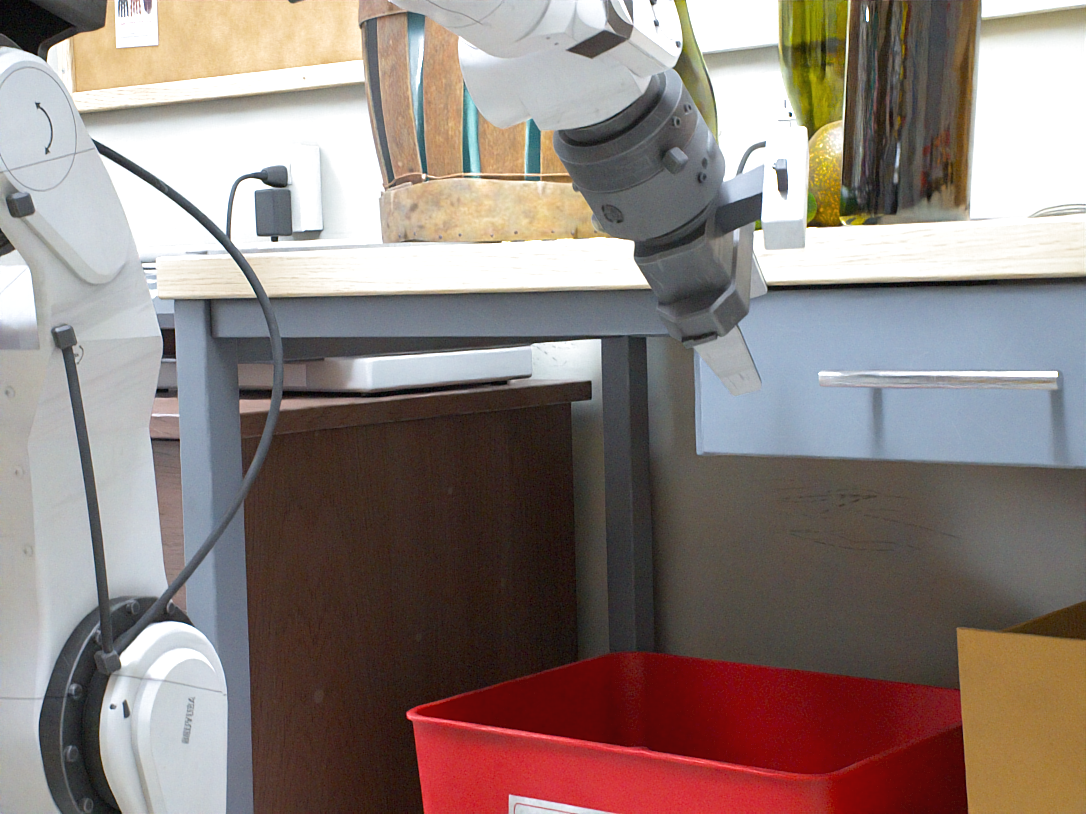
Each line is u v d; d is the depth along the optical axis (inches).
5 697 44.70
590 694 82.42
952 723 75.00
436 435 85.45
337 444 80.71
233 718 71.34
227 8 106.85
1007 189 80.48
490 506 88.41
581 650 95.85
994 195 80.84
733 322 49.09
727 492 89.88
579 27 42.52
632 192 46.95
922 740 67.15
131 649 45.02
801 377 54.66
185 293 69.67
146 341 45.94
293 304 67.43
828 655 87.26
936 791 68.63
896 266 52.35
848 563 86.25
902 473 84.30
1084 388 49.66
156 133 111.94
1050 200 79.40
